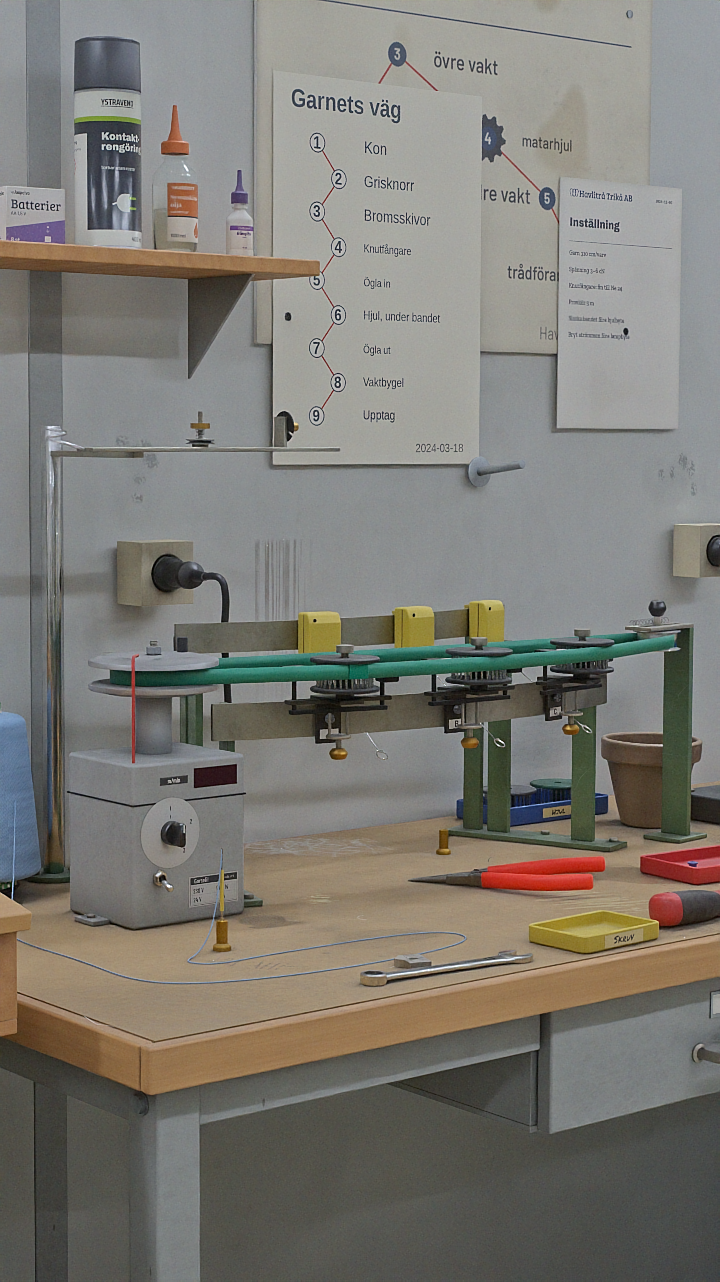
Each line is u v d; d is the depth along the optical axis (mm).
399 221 2629
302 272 2381
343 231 2580
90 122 2270
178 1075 1715
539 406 2797
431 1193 2774
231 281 2395
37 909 2189
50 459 2298
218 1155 2571
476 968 1955
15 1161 2406
